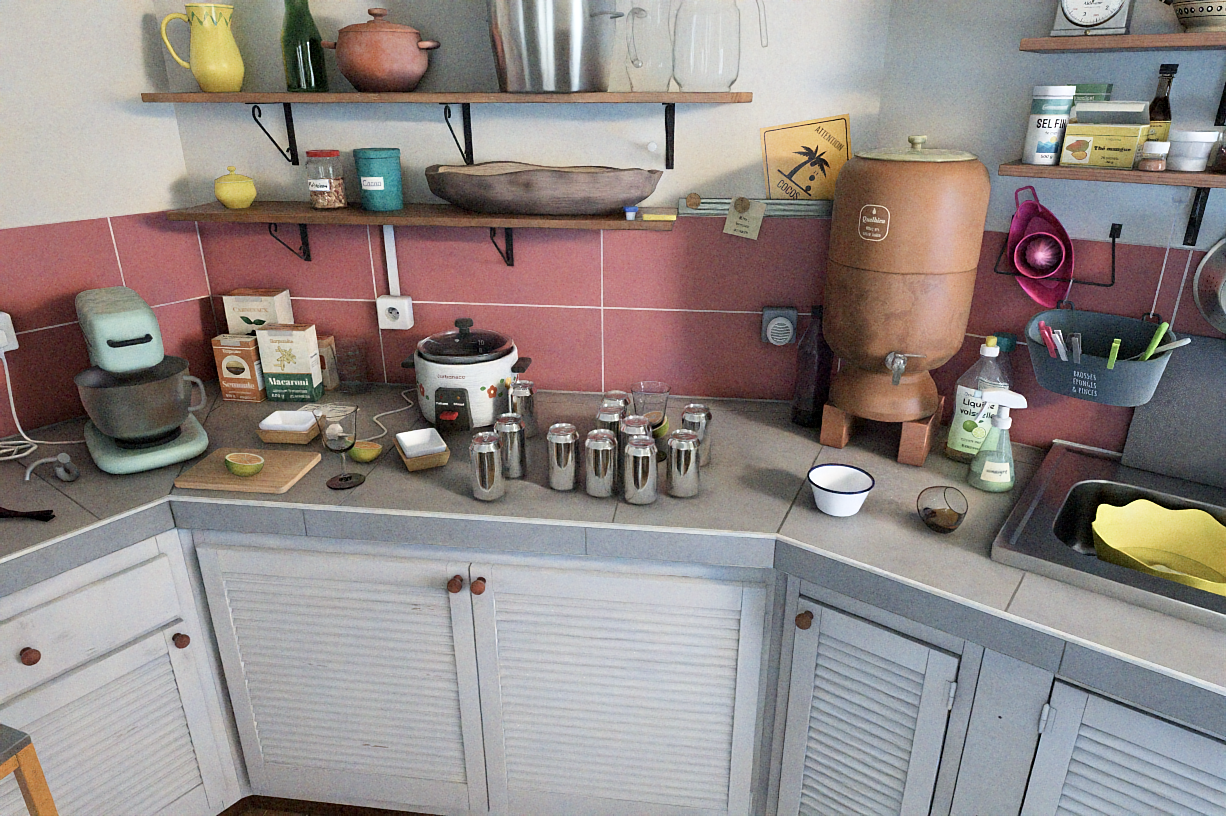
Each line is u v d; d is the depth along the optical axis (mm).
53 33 1757
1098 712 1248
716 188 1893
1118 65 1501
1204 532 1485
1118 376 1520
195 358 2160
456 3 1813
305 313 2138
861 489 1541
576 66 1603
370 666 1778
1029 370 1749
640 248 1959
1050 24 1546
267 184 2028
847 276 1608
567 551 1517
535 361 2106
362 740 1858
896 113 1765
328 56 1892
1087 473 1624
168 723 1767
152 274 2024
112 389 1609
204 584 1739
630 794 1821
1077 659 1182
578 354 2084
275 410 2012
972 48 1638
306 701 1833
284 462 1701
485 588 1648
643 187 1765
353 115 1936
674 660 1660
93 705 1630
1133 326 1554
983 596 1274
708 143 1858
